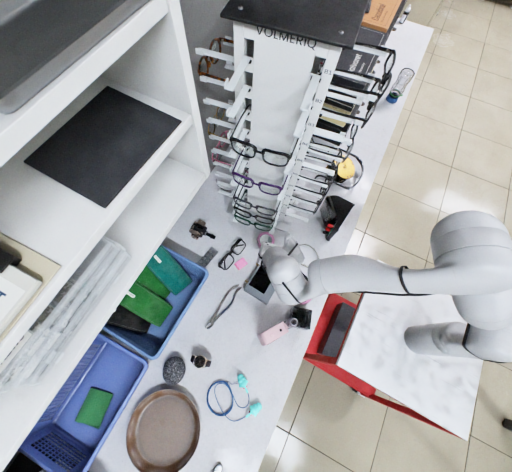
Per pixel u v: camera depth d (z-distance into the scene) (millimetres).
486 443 1463
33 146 390
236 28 437
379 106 1264
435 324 784
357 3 429
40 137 397
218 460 735
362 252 1874
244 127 645
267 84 508
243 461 735
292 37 419
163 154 401
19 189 362
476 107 2442
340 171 1035
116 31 248
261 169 753
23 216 347
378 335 895
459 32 2865
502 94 2516
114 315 782
